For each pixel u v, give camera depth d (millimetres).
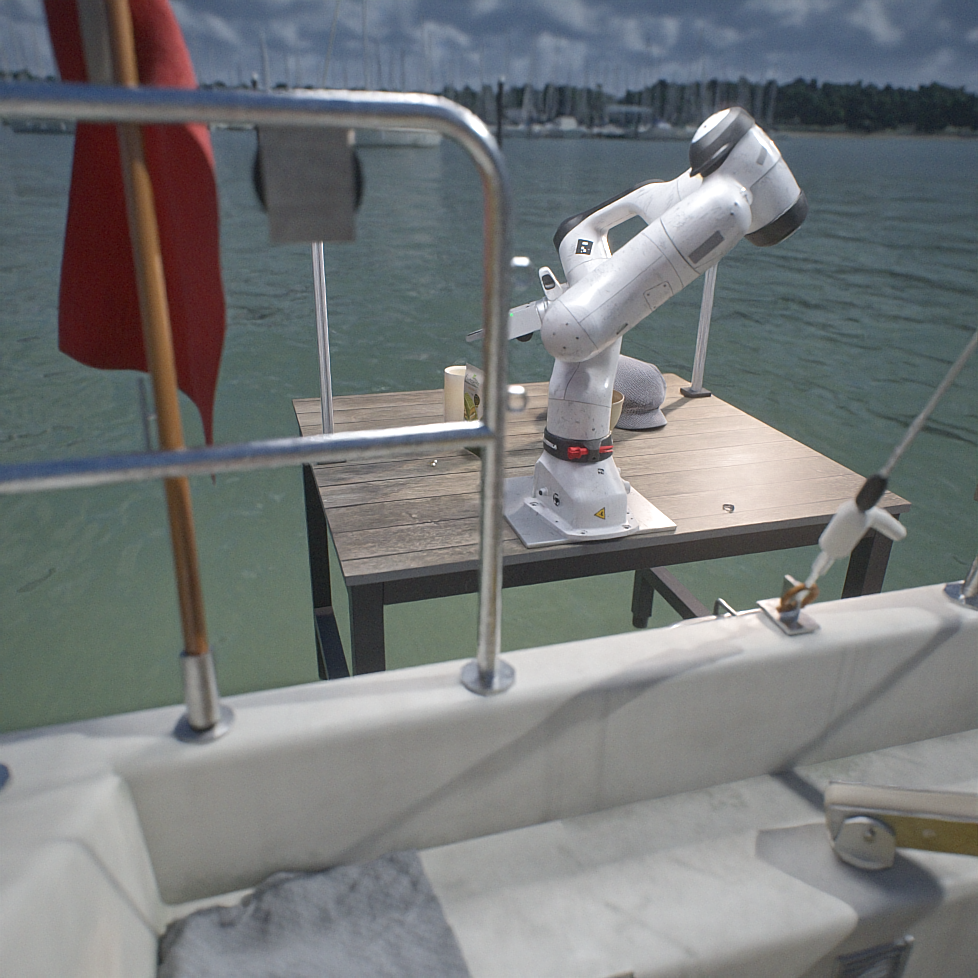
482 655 900
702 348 2129
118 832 730
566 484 1398
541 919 861
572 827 974
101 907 643
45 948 512
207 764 810
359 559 1314
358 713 862
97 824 670
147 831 819
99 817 682
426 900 876
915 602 1093
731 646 989
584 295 1274
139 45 729
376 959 808
